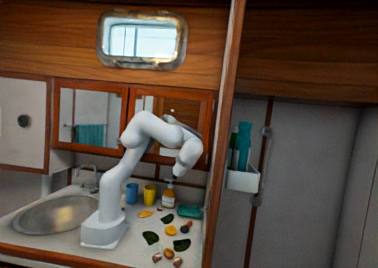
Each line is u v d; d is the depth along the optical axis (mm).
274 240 886
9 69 825
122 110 748
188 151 542
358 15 623
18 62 816
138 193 952
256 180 432
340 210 833
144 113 552
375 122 720
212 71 703
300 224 862
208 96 694
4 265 533
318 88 656
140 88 730
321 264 865
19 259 507
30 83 819
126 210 790
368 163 728
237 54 357
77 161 1002
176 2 683
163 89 737
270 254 894
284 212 868
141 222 714
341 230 821
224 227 915
